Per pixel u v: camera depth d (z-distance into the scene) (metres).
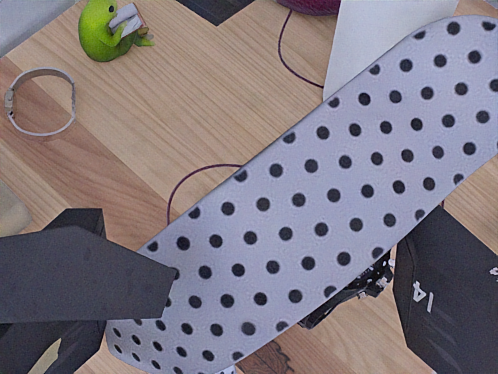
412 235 0.151
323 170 0.140
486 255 0.144
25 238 0.109
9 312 0.106
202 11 0.161
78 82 0.552
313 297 0.139
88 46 0.534
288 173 0.139
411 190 0.143
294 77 0.559
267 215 0.139
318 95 0.551
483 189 0.515
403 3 0.399
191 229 0.142
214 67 0.562
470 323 0.135
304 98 0.550
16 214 0.469
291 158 0.139
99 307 0.114
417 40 0.147
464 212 0.506
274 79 0.558
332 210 0.139
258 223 0.139
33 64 0.559
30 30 0.812
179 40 0.574
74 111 0.533
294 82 0.557
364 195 0.140
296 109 0.545
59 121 0.535
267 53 0.570
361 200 0.140
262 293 0.141
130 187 0.510
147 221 0.497
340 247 0.139
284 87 0.554
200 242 0.142
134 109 0.541
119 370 0.448
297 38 0.577
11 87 0.533
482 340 0.131
